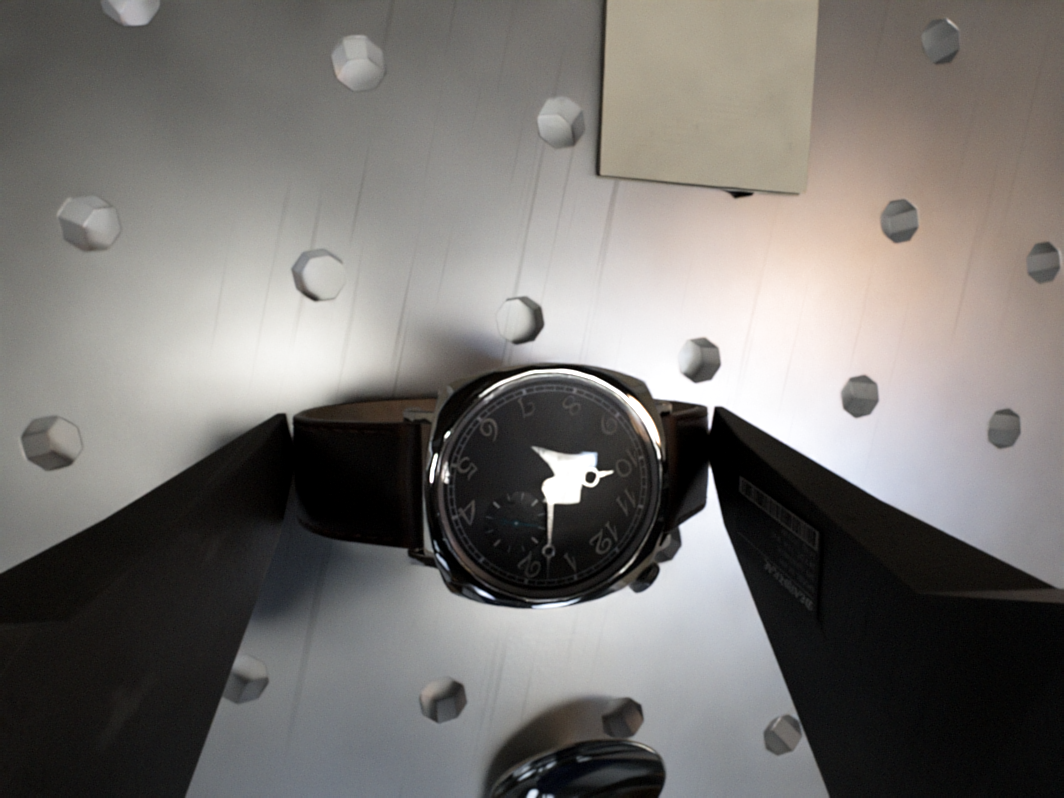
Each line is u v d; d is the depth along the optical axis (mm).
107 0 158
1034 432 212
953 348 204
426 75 168
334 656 176
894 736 81
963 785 71
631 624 191
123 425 161
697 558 193
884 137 193
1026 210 204
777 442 112
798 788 206
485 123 172
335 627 175
